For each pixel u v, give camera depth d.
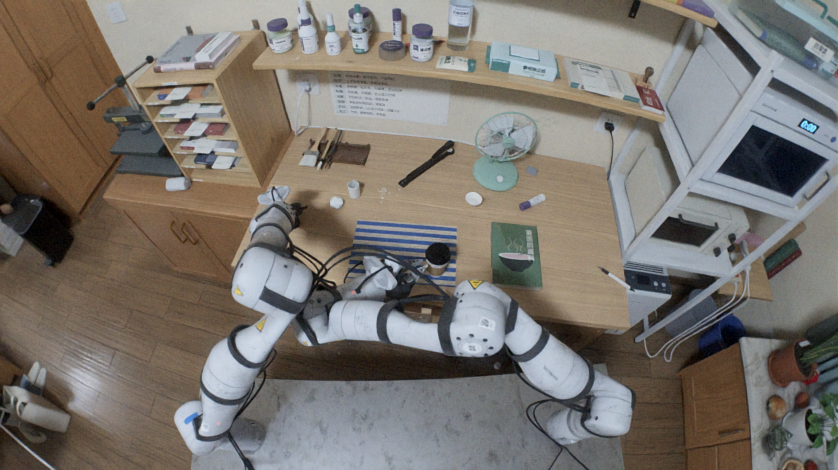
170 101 0.933
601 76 0.859
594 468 0.837
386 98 1.203
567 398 0.595
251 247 0.498
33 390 1.363
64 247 1.884
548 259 1.048
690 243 1.049
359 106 1.250
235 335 0.559
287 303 0.487
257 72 1.046
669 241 1.032
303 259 1.046
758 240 1.186
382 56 0.885
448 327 0.513
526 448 0.880
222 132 1.037
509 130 1.031
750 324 1.464
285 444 0.884
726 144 0.643
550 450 0.873
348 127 1.350
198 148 1.103
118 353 1.589
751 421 0.922
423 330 0.535
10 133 1.335
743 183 0.713
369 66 0.877
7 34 1.114
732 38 0.657
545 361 0.569
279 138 1.300
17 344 1.547
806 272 1.115
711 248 1.003
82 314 1.695
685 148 0.831
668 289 1.262
